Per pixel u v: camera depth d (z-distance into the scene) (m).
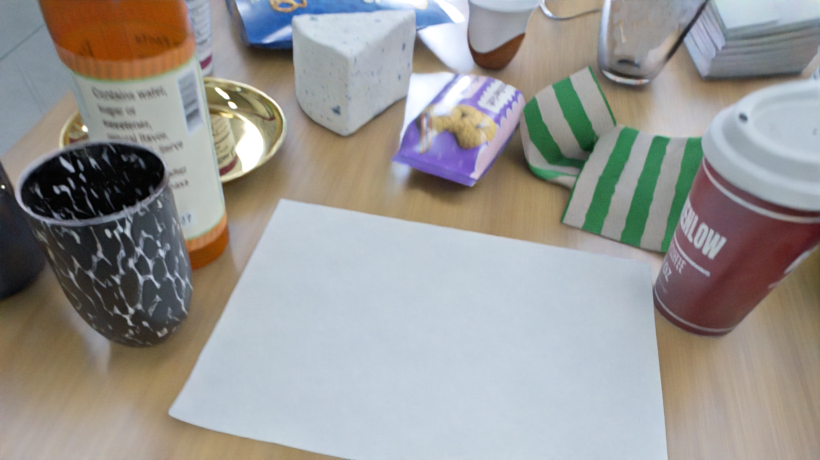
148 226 0.275
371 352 0.356
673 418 0.338
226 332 0.360
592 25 0.647
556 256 0.413
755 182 0.283
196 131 0.321
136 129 0.301
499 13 0.516
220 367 0.343
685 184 0.421
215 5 0.635
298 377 0.342
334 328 0.366
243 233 0.414
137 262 0.284
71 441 0.312
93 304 0.299
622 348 0.366
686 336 0.376
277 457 0.312
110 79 0.279
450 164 0.437
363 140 0.488
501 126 0.444
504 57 0.556
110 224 0.262
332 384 0.341
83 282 0.286
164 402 0.329
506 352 0.360
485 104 0.448
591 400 0.342
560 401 0.340
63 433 0.315
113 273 0.282
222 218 0.379
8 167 0.450
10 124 1.844
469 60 0.584
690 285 0.351
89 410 0.324
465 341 0.364
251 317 0.368
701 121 0.536
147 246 0.281
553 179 0.458
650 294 0.392
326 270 0.395
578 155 0.487
